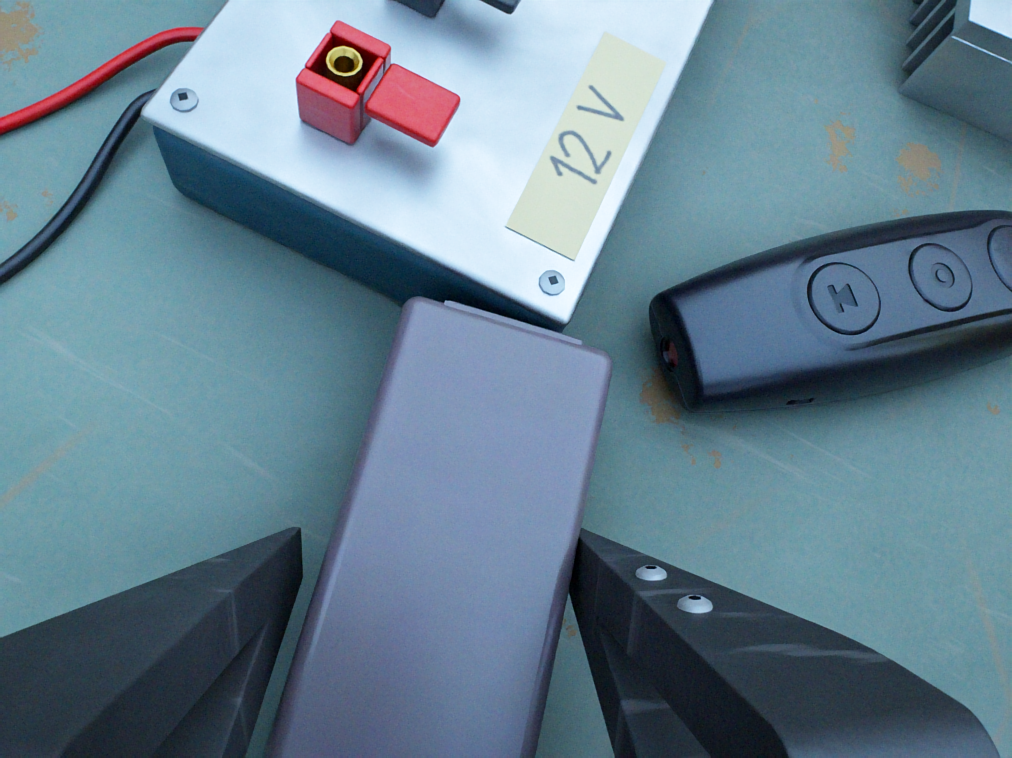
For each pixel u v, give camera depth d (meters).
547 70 0.161
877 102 0.212
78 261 0.160
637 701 0.115
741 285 0.162
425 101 0.141
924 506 0.177
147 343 0.157
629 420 0.171
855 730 0.072
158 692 0.083
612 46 0.165
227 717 0.109
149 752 0.082
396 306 0.169
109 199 0.165
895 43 0.220
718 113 0.201
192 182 0.157
